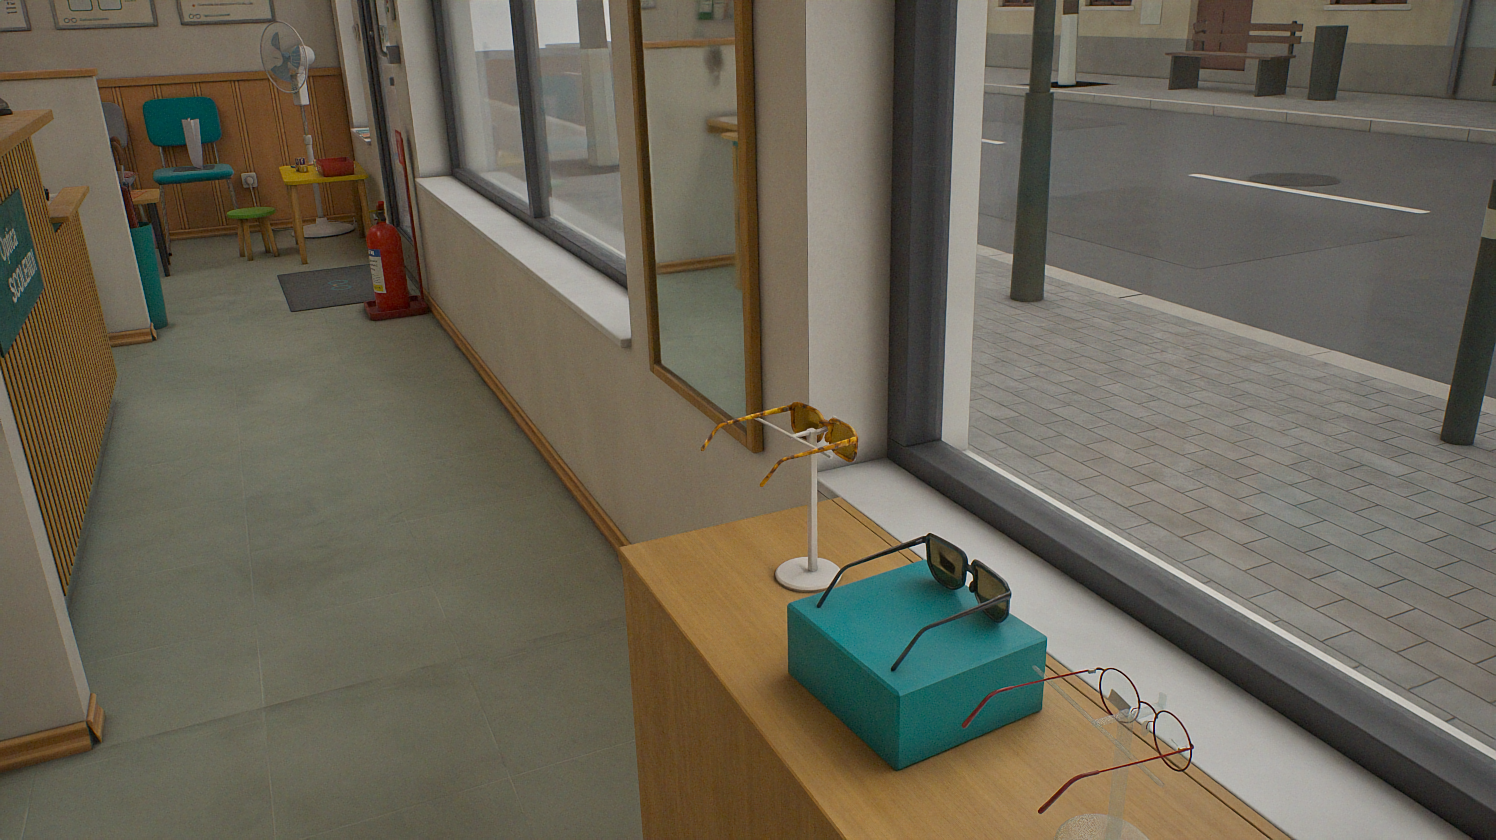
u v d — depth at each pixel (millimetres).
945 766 1081
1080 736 1118
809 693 1200
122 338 4775
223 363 4494
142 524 3098
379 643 2483
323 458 3513
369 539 2969
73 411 3043
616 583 2706
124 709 2275
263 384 4226
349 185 7296
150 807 1992
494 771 2057
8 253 2562
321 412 3914
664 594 1408
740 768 1231
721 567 1470
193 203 6951
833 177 1608
